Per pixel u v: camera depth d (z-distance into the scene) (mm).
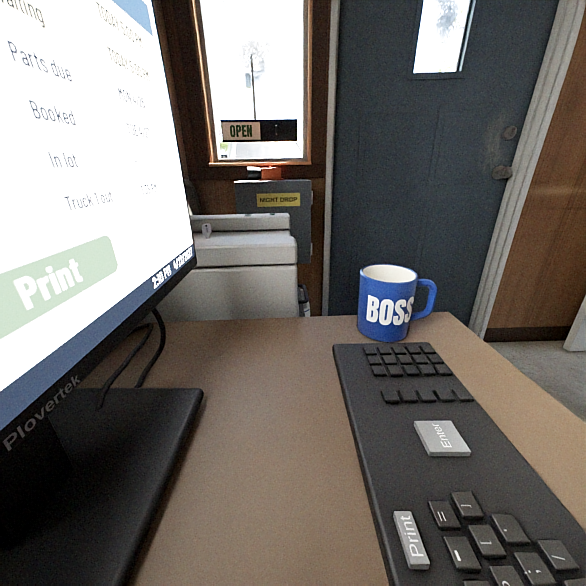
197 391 292
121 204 228
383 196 1358
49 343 163
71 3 183
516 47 1157
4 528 172
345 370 324
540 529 183
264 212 1087
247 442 258
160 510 209
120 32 232
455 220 1416
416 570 165
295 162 1184
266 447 253
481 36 1137
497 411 287
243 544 189
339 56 1137
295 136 1221
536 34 1144
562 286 1507
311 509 207
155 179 282
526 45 1156
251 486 222
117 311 222
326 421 278
